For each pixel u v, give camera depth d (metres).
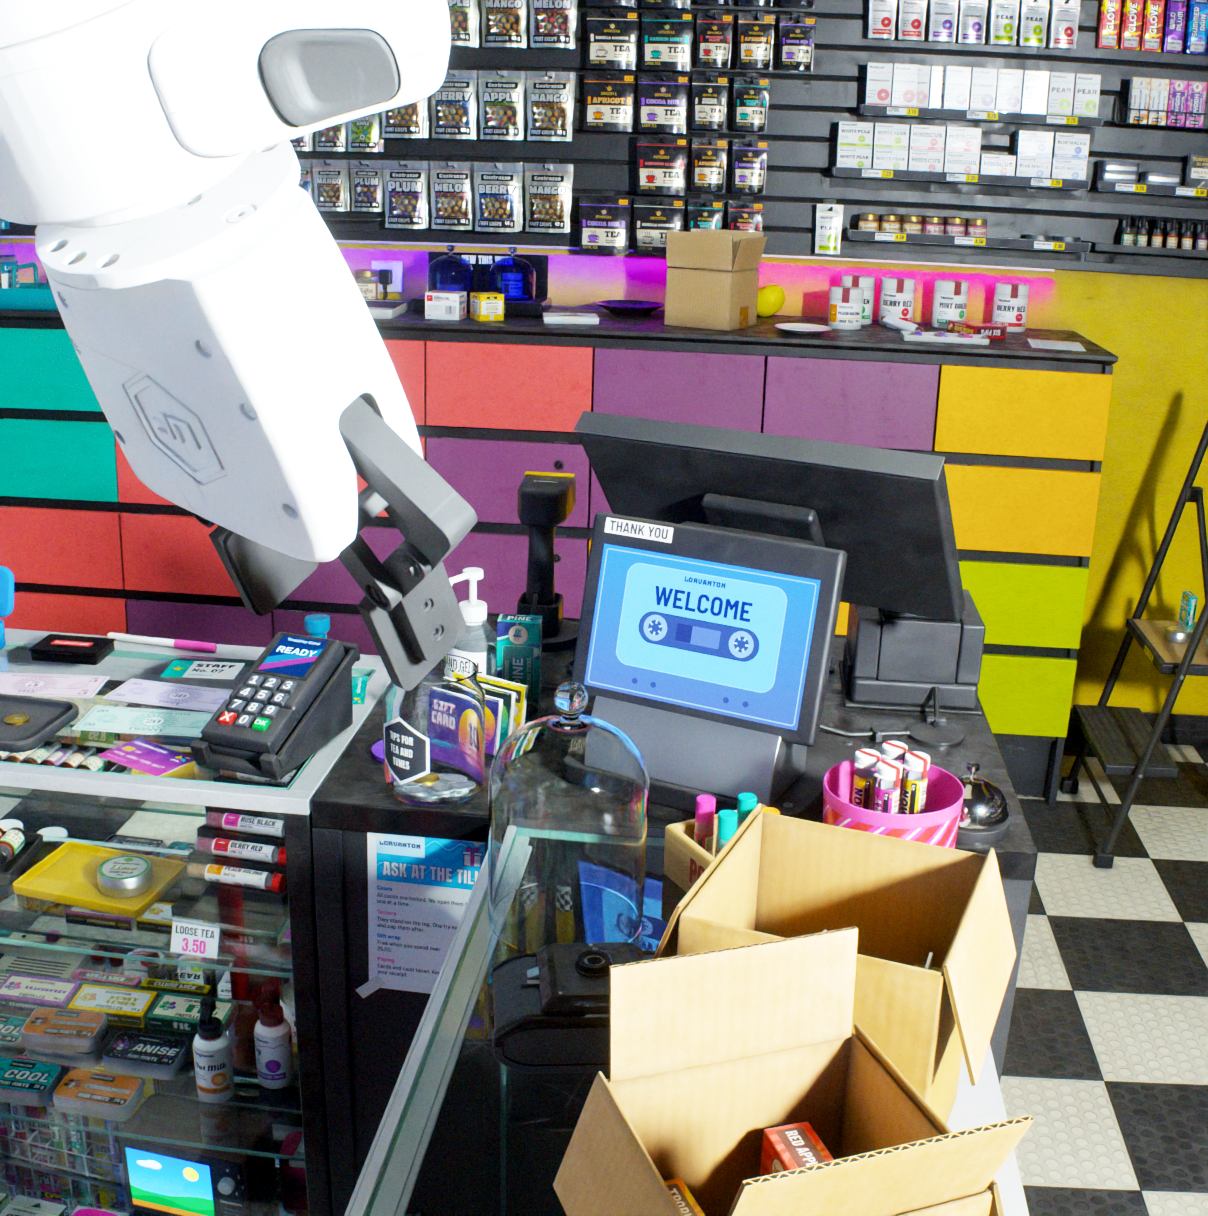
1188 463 3.737
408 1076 0.938
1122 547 3.822
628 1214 0.628
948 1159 0.576
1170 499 3.770
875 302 3.716
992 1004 0.810
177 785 1.357
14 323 3.532
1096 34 3.442
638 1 3.549
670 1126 0.710
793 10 3.513
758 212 3.621
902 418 3.308
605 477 1.495
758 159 3.570
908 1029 0.759
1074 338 3.508
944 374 3.268
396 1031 1.409
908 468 1.296
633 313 3.596
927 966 0.849
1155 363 3.674
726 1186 0.735
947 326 3.512
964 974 0.767
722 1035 0.703
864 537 1.399
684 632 1.339
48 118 0.320
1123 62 3.468
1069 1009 2.688
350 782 1.378
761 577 1.304
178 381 0.387
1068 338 3.502
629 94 3.570
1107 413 3.249
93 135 0.324
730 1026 0.703
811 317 3.719
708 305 3.384
